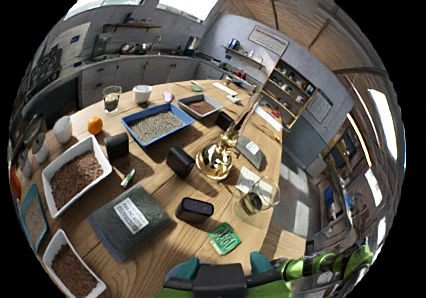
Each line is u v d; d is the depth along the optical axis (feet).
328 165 11.800
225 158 1.214
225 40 7.726
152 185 0.986
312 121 7.555
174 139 1.421
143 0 1.892
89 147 0.863
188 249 0.751
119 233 0.562
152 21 3.810
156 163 1.136
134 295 0.308
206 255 0.757
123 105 1.461
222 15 6.139
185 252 0.727
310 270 0.575
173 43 6.648
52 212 0.275
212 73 8.096
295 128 8.684
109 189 0.786
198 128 1.721
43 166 0.404
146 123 1.377
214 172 1.232
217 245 0.817
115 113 1.310
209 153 1.223
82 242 0.387
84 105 3.263
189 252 0.737
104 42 2.402
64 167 0.589
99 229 0.535
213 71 7.982
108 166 0.789
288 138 9.388
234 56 8.284
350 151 13.987
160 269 0.566
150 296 0.359
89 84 2.886
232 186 1.303
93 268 0.295
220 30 7.274
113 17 1.718
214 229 0.907
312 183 8.979
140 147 1.171
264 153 1.992
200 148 1.486
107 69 3.209
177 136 1.470
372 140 5.568
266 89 7.969
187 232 0.843
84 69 2.143
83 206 0.573
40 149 0.327
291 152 9.732
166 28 5.023
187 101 2.026
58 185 0.473
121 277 0.382
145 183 0.970
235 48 7.337
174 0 3.056
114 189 0.809
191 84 2.829
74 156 0.714
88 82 2.775
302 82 6.582
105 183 0.796
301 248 1.547
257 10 6.133
